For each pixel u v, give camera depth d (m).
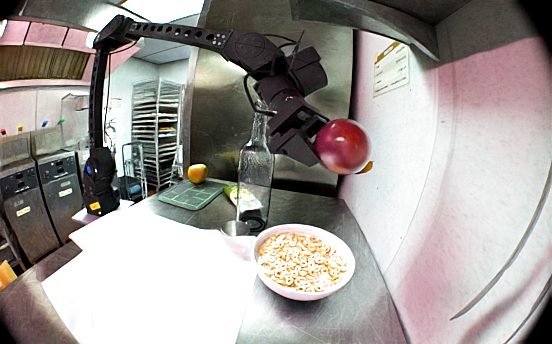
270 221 0.441
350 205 0.600
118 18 0.188
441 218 0.162
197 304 0.184
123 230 0.286
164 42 1.545
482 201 0.092
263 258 0.246
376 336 0.135
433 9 0.097
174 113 2.533
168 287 0.197
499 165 0.070
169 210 0.419
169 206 0.439
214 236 0.338
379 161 0.411
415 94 0.243
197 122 0.756
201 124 0.755
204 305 0.185
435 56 0.150
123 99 1.886
